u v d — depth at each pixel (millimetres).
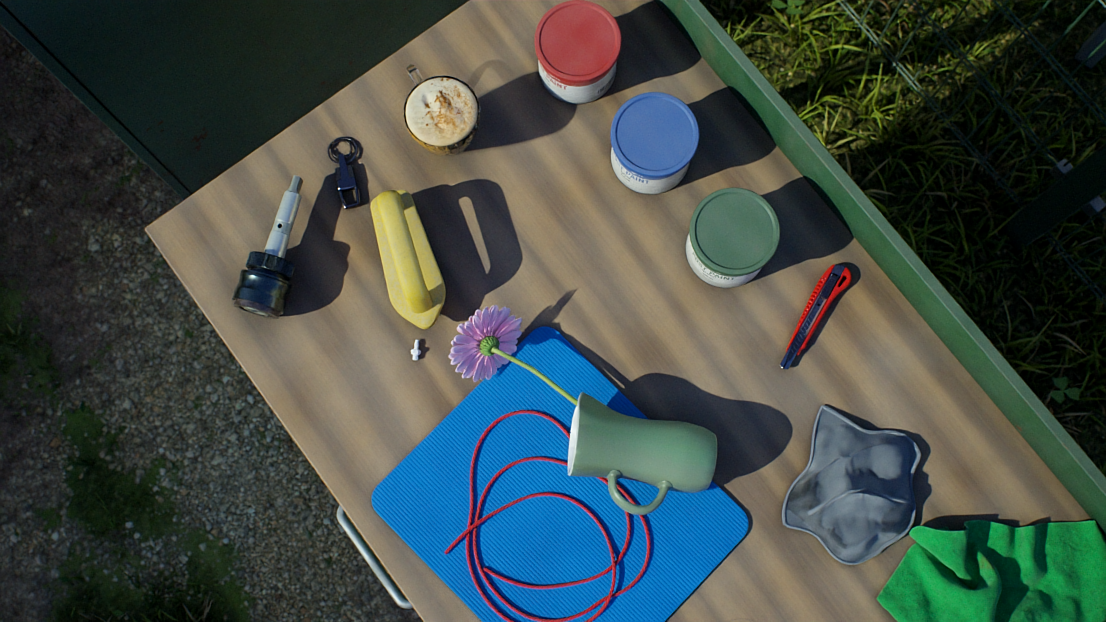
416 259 1329
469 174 1434
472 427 1365
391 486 1351
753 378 1381
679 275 1407
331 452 1363
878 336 1391
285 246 1381
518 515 1344
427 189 1430
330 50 2081
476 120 1362
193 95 1910
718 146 1441
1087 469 1278
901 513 1324
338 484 1355
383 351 1388
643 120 1363
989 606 1279
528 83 1458
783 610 1325
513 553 1335
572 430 1341
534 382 1376
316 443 1365
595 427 1275
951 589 1298
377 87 1458
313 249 1414
